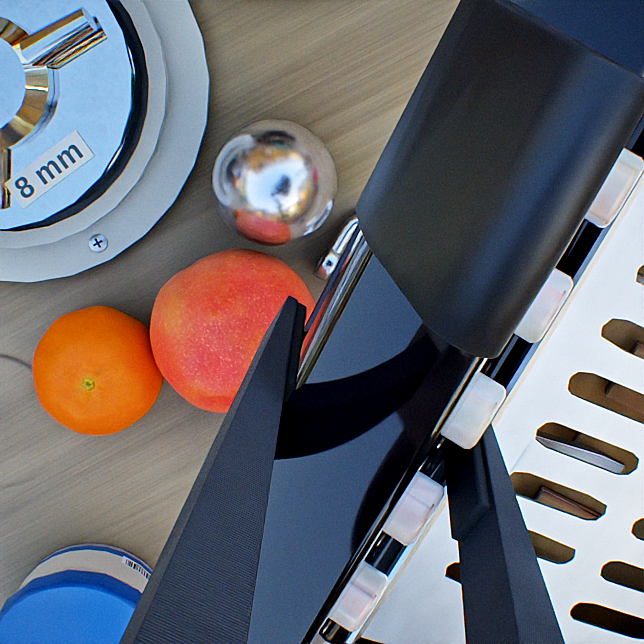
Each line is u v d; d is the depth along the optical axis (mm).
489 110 97
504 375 174
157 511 539
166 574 97
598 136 89
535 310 136
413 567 190
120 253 511
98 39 431
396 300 127
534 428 178
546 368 173
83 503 535
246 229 457
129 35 471
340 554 138
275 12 494
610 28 111
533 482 217
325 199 456
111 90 436
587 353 172
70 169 441
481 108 99
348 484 135
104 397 474
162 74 467
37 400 523
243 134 456
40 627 482
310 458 136
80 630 484
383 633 197
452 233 98
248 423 128
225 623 96
